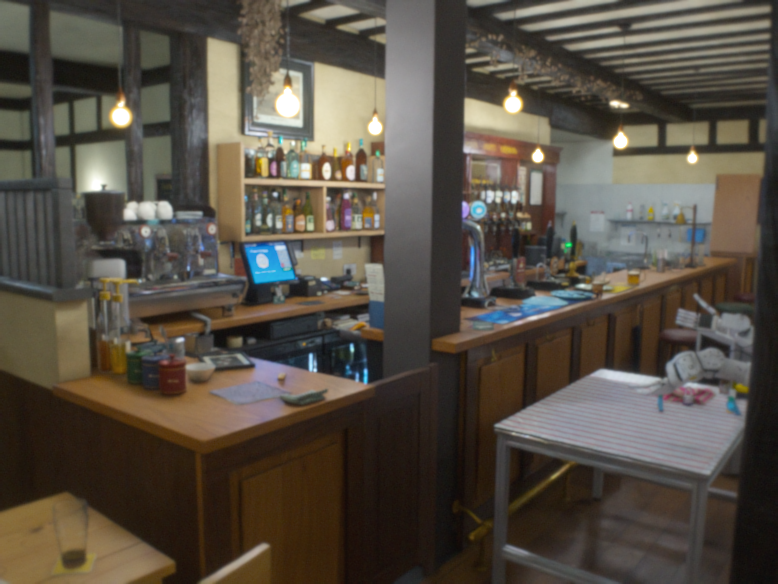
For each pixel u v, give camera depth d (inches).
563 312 145.88
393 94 114.22
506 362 134.02
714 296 276.46
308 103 191.51
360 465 97.19
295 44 185.66
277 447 83.79
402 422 107.46
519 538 131.13
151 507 83.10
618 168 385.08
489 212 260.94
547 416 113.45
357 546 98.23
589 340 168.53
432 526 117.08
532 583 115.23
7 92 286.71
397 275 117.34
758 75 263.24
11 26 176.95
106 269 116.12
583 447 99.63
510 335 127.34
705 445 99.54
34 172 301.70
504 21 193.40
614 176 386.98
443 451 120.77
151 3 149.62
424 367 111.62
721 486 154.90
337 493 93.96
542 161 295.53
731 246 329.43
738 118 342.61
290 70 185.50
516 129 291.88
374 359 123.96
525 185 299.90
